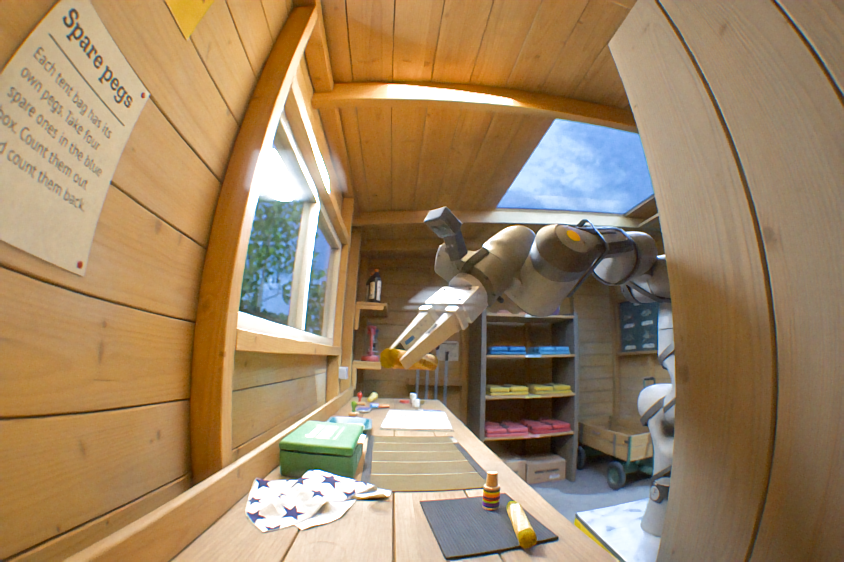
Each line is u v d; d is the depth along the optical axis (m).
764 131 0.234
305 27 0.677
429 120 1.367
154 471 0.337
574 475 2.636
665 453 0.634
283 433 0.735
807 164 0.185
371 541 0.400
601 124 1.257
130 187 0.309
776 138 0.220
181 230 0.447
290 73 0.657
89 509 0.181
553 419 3.159
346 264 1.825
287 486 0.548
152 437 0.351
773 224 0.240
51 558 0.092
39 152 0.142
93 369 0.249
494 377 3.318
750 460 0.233
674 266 0.403
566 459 2.781
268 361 0.871
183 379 0.456
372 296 2.379
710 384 0.319
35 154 0.137
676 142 0.386
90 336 0.249
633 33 0.440
